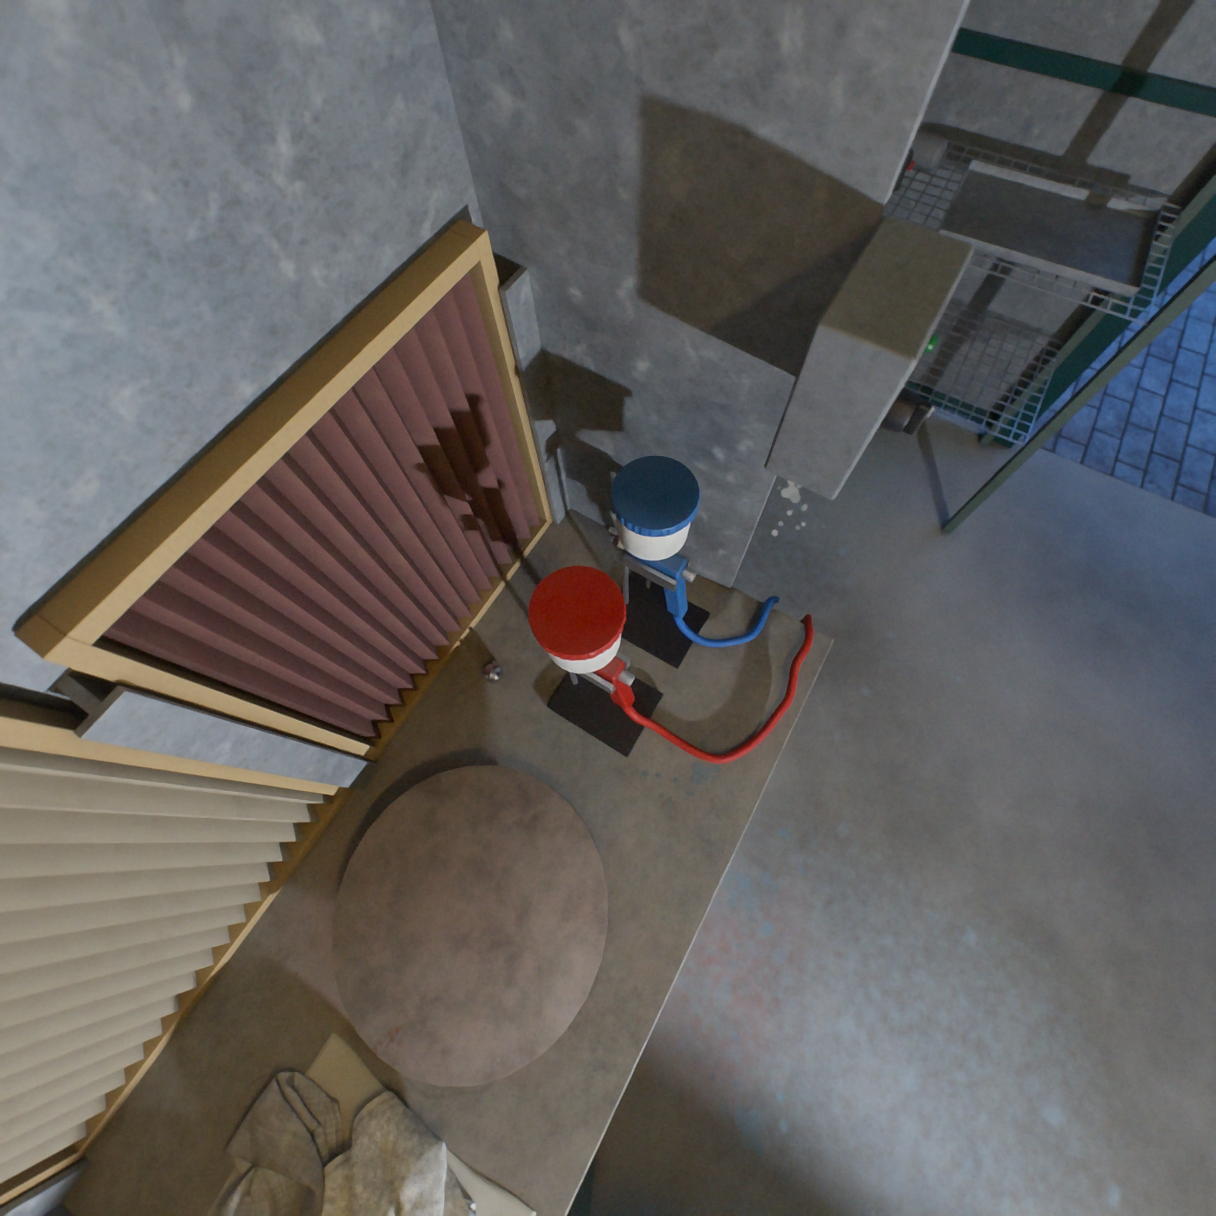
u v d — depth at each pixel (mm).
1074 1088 1334
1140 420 2132
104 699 447
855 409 404
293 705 672
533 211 564
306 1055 749
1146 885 1502
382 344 520
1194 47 1171
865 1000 1414
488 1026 705
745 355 567
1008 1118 1315
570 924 748
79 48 300
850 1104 1332
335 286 495
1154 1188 1260
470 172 565
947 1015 1397
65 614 404
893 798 1605
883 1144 1302
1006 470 1631
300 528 547
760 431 642
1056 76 1294
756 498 747
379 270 526
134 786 543
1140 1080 1337
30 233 316
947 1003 1407
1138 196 1358
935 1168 1283
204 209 383
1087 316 1614
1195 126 1256
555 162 507
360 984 726
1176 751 1639
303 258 458
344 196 464
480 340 660
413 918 755
